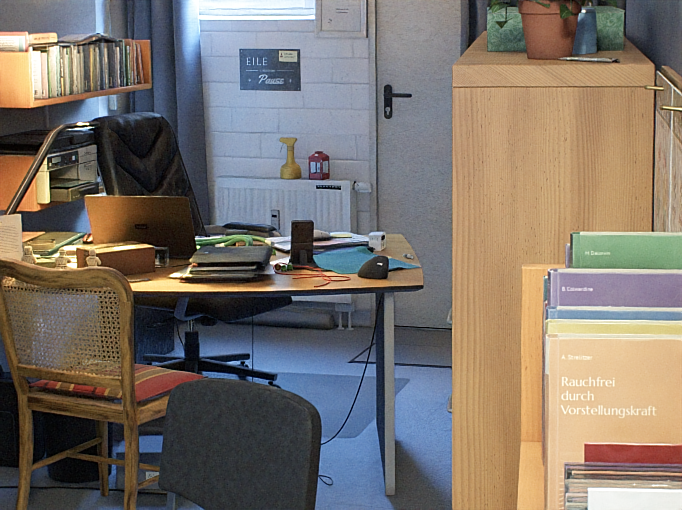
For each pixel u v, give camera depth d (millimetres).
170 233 6229
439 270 8563
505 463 2996
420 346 8223
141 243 6061
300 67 8614
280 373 7735
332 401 7229
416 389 7418
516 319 2954
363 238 6561
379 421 6487
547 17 3013
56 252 6438
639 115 2876
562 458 1480
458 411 2991
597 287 1722
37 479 6171
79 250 5984
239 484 4063
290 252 6093
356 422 6894
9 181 6776
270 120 8708
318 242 6473
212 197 8875
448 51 8377
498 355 2967
